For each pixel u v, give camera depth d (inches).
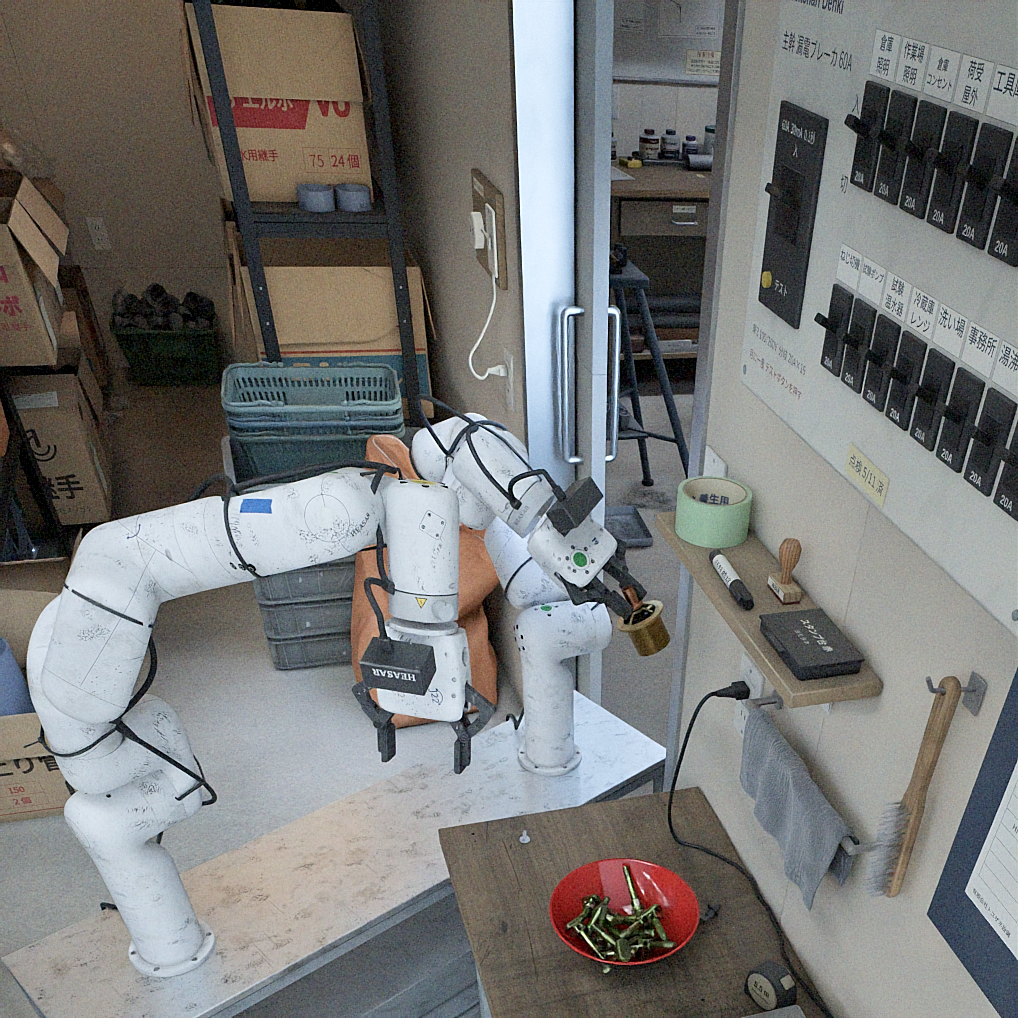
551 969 54.04
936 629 37.60
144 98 161.80
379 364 113.36
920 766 37.63
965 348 27.95
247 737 113.66
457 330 110.86
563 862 59.90
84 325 164.71
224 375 107.23
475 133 86.06
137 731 49.48
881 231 30.45
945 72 26.45
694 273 208.11
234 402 102.43
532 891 58.01
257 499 37.65
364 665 39.93
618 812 63.50
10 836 99.76
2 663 92.33
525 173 75.48
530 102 72.56
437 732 117.17
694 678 63.08
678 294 205.20
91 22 153.87
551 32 70.19
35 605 96.55
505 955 54.46
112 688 41.88
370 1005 72.87
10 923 92.04
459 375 115.13
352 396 114.70
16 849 98.59
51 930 91.86
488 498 54.02
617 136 186.85
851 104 30.55
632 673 129.14
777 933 57.08
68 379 134.79
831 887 50.68
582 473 91.95
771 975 51.43
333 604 119.03
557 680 70.23
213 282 181.90
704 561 47.65
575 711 81.51
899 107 28.26
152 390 180.11
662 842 61.86
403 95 112.19
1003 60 24.51
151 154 166.85
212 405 177.64
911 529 32.18
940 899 39.31
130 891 54.96
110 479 154.79
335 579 117.82
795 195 34.12
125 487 153.36
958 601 35.98
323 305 112.87
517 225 78.58
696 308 207.02
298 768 110.62
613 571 57.15
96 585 38.53
